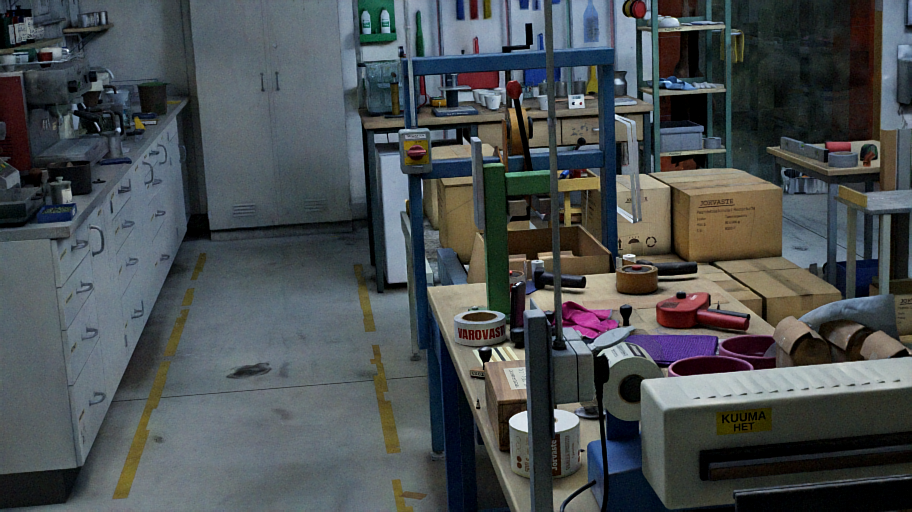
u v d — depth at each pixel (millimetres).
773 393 1634
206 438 4843
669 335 2768
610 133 4026
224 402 5241
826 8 11794
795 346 2068
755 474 1606
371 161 6717
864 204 4789
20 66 5141
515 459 2098
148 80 8580
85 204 4500
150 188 6547
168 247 7134
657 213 5468
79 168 4681
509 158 4013
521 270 3418
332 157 8362
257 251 8060
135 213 5946
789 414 1620
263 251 8052
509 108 3881
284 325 6340
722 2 12482
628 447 1967
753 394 1634
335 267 7520
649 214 5463
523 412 2156
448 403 3365
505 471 2115
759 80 12273
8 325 4156
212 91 8190
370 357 5748
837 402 1624
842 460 1611
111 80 8553
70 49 8041
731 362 2221
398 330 6152
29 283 4136
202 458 4644
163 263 6858
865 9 10973
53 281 4143
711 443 1616
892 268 5179
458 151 5448
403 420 4930
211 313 6635
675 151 7188
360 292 6907
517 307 2804
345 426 4896
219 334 6239
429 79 8774
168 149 7483
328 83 8261
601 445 1817
